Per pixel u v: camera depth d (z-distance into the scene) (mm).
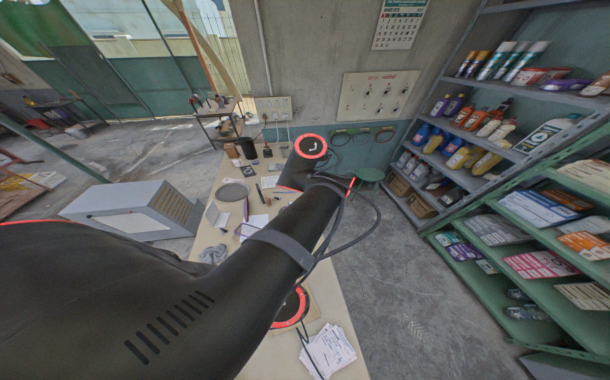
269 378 444
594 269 722
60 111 3819
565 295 907
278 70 1082
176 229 1422
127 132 3880
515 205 953
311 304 561
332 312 550
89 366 74
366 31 977
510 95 1122
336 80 1176
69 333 79
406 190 1835
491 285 1243
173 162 2830
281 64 1057
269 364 463
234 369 99
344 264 1471
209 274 140
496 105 1201
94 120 3985
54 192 2290
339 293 592
